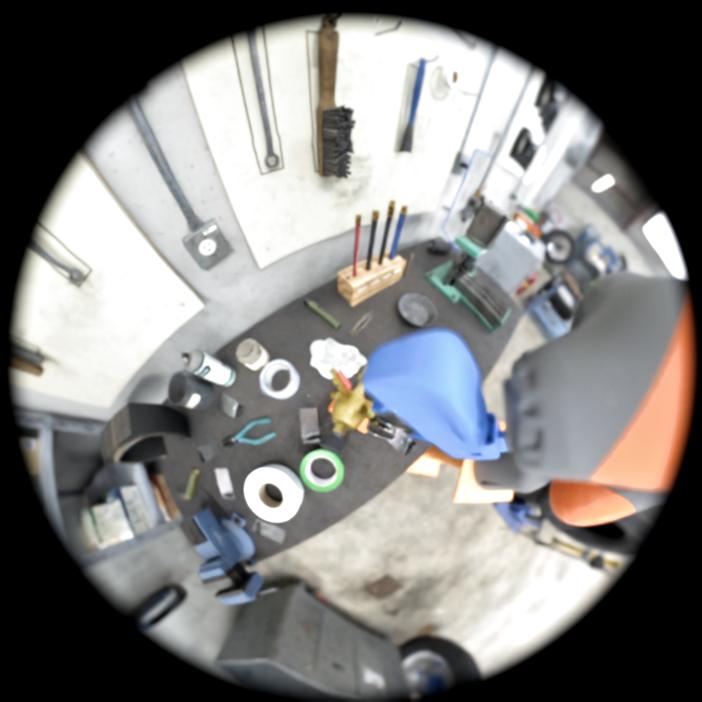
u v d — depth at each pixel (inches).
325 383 20.20
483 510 39.15
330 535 37.24
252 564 10.68
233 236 12.25
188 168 4.79
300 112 4.91
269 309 23.86
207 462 15.62
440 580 28.69
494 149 14.32
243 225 11.08
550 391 2.30
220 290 15.80
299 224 14.64
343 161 8.81
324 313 22.38
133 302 7.64
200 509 12.99
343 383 8.74
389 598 26.51
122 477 10.23
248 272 16.77
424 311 23.90
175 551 17.25
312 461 17.03
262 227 12.45
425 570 31.32
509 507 36.60
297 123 5.68
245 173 7.40
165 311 10.97
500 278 43.55
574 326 3.02
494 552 30.96
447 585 27.21
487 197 30.41
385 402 5.46
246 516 13.78
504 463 14.53
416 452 17.74
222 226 10.69
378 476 16.71
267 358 20.40
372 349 21.98
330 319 22.15
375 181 14.29
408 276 27.14
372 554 34.84
